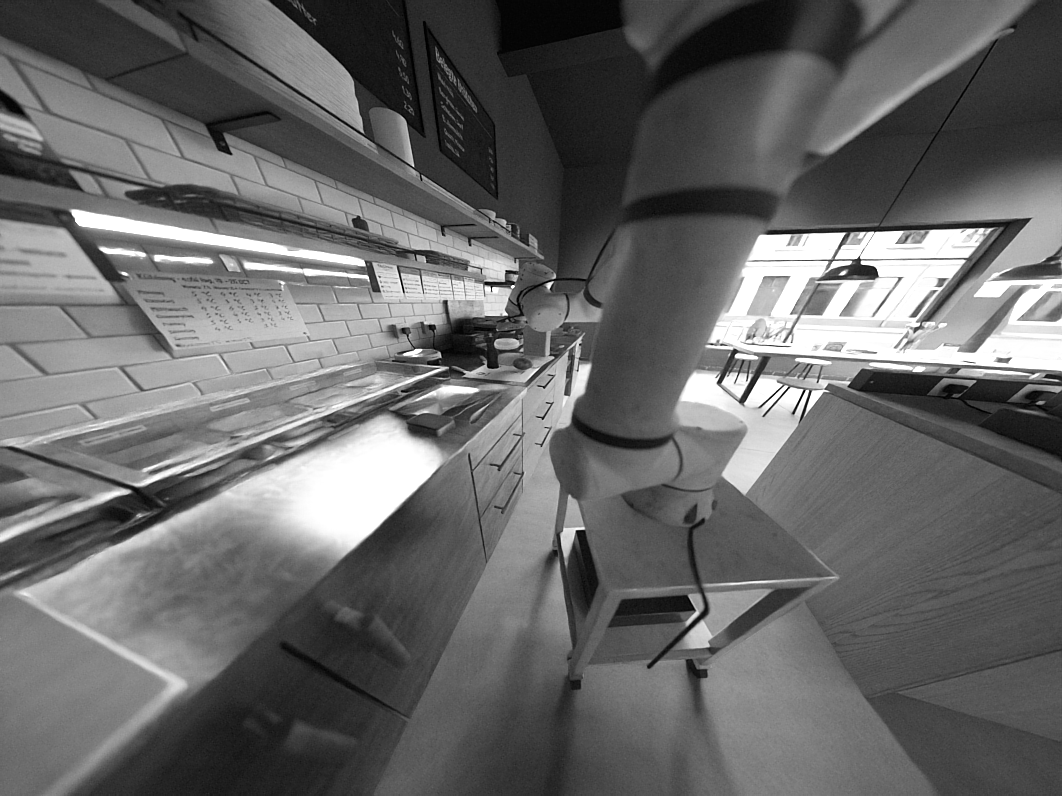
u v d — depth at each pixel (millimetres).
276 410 744
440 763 585
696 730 638
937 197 2612
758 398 2925
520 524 1212
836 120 230
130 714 183
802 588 443
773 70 151
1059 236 2544
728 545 463
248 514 366
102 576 282
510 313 800
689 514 508
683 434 417
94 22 358
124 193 475
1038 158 2349
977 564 550
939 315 3105
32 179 360
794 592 456
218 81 453
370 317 1055
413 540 468
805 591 439
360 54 840
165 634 236
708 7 149
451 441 565
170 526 345
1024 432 573
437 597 601
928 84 1910
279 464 475
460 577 713
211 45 469
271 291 727
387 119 813
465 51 1285
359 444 545
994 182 2478
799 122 166
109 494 327
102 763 171
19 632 226
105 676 201
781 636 824
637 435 320
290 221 534
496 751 602
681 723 649
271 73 496
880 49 181
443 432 591
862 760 602
